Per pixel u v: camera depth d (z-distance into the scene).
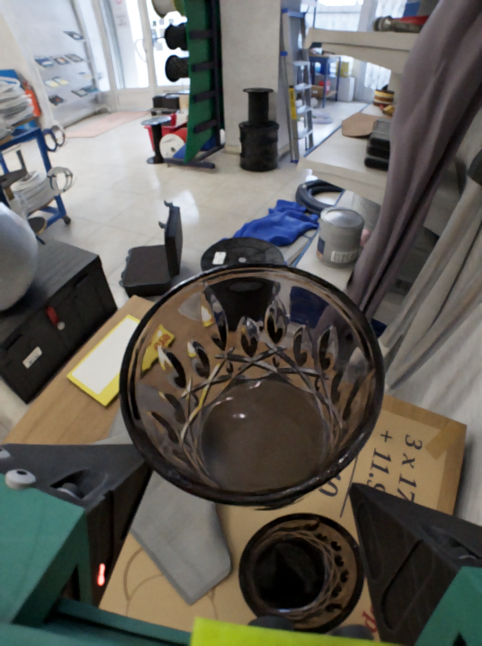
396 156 0.439
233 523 0.277
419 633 0.053
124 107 4.787
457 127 0.365
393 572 0.068
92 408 0.356
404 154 0.424
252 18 1.957
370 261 0.617
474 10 0.276
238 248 1.397
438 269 0.425
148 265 1.661
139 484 0.088
